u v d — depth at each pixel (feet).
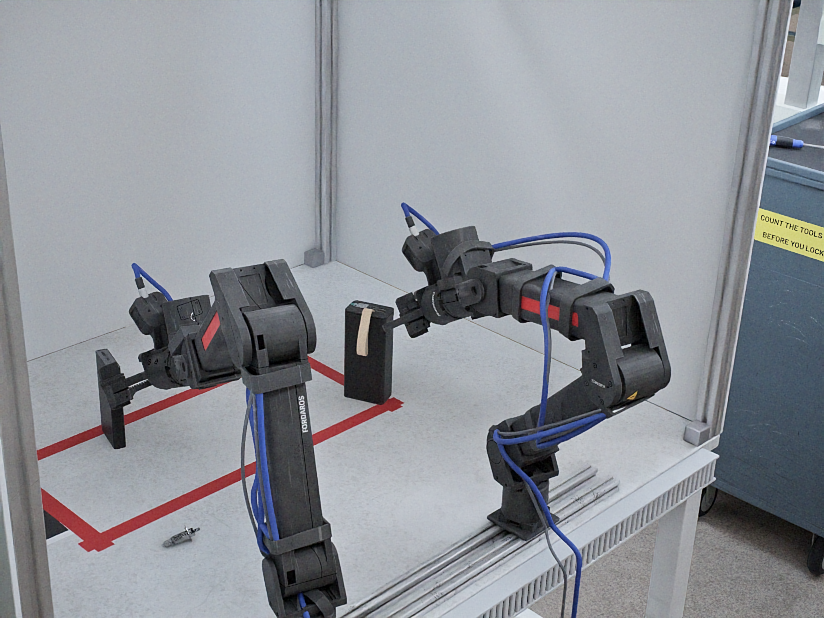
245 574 5.411
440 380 6.961
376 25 7.446
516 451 5.443
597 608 9.184
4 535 3.512
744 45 5.823
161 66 6.984
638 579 9.498
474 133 7.150
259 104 7.568
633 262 6.630
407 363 7.121
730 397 9.465
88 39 6.609
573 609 5.614
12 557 3.548
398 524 5.765
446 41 7.096
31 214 6.710
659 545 6.836
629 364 4.780
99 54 6.684
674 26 6.049
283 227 8.040
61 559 5.463
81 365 6.978
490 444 5.546
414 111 7.433
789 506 9.407
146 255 7.340
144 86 6.948
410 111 7.456
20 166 6.571
